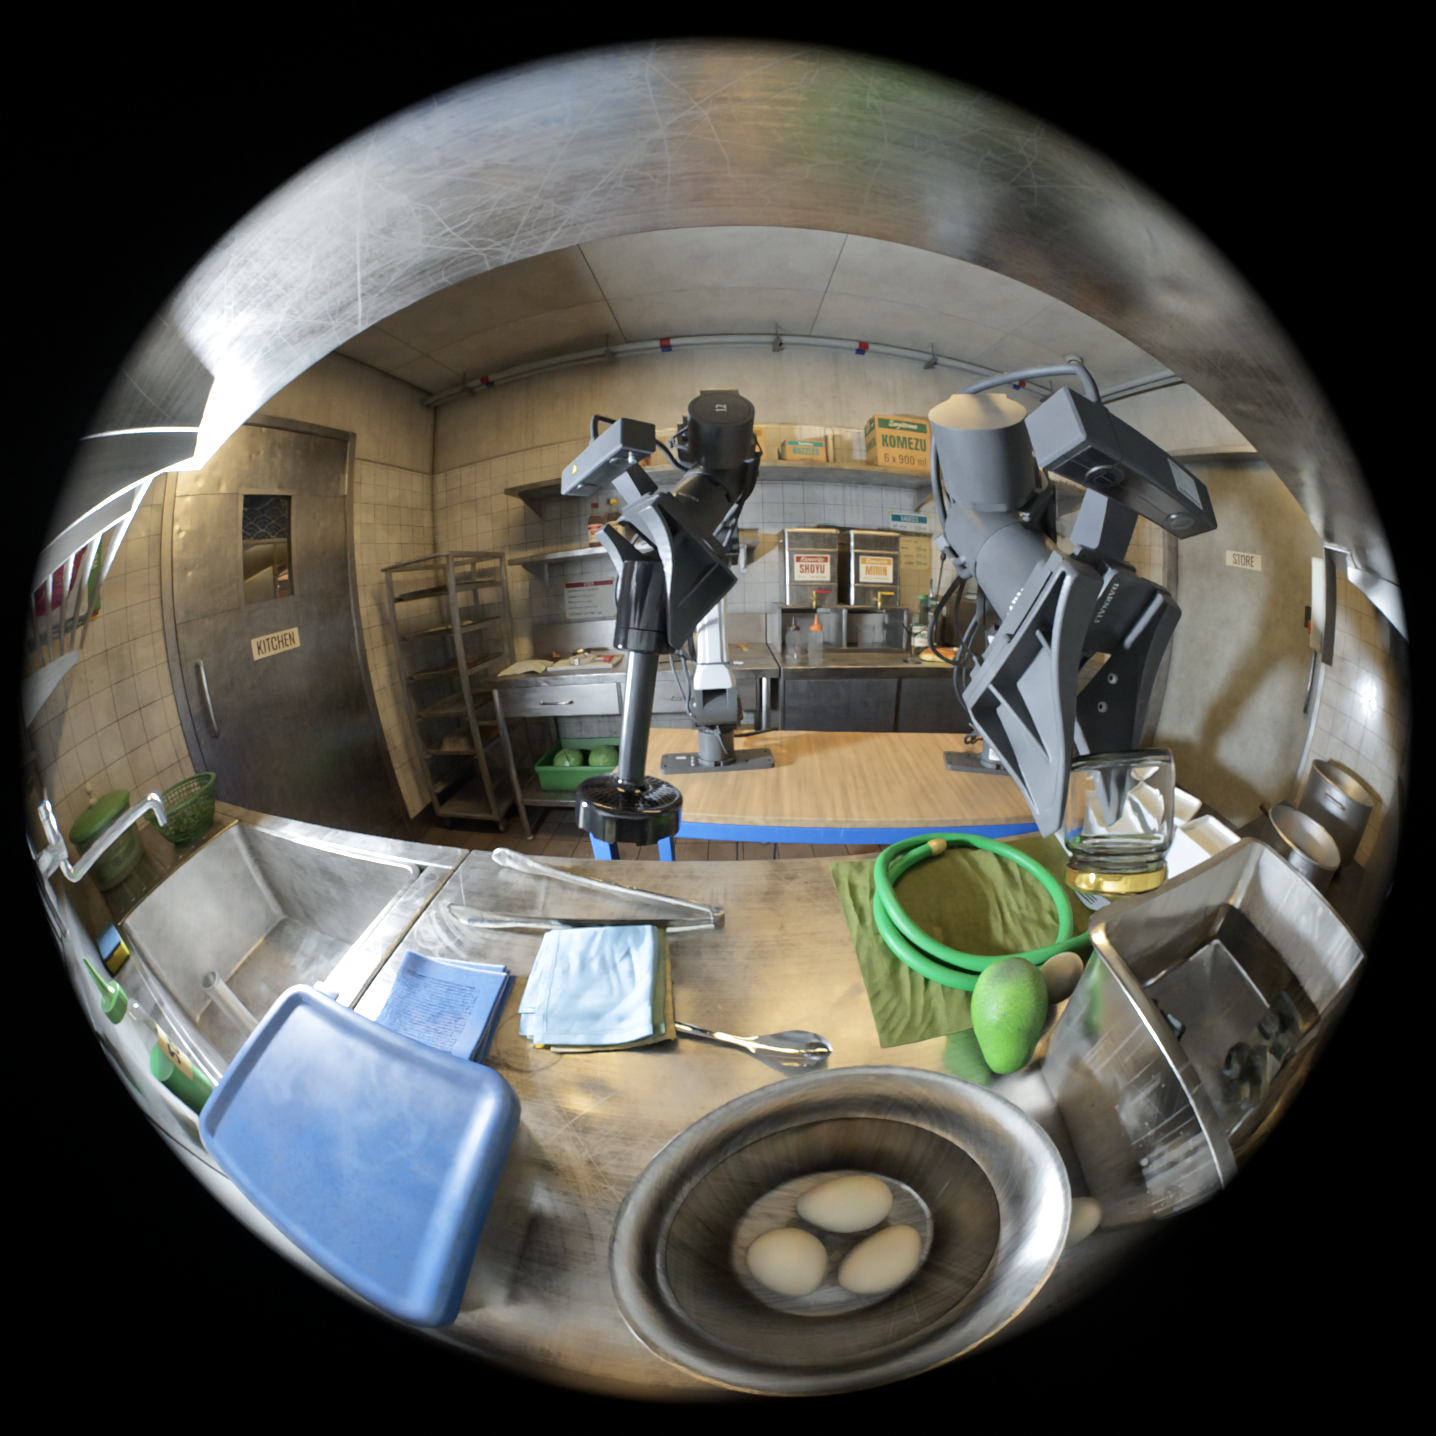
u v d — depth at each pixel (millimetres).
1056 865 418
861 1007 296
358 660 1457
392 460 1458
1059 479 1504
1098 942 159
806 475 1705
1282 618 580
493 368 1526
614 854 676
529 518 1916
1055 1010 236
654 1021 281
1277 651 643
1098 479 103
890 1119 170
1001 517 197
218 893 402
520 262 763
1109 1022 133
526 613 2085
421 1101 127
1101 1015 142
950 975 294
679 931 401
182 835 363
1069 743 145
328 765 1269
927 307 1074
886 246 731
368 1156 78
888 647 1929
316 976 468
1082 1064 142
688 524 314
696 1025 293
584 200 54
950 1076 159
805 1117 180
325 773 1248
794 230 724
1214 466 744
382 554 1541
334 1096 103
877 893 415
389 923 369
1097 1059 130
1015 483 167
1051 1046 182
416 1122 113
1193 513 91
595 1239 108
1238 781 916
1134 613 141
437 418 1690
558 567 2004
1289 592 503
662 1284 68
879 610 2036
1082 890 127
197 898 338
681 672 1562
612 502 1718
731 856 1767
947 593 394
